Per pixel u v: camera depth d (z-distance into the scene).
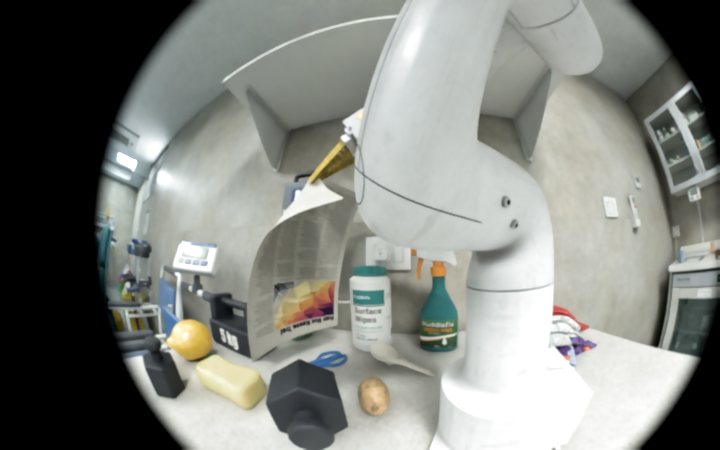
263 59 0.234
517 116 0.515
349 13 0.516
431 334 0.333
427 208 0.074
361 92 0.443
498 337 0.109
